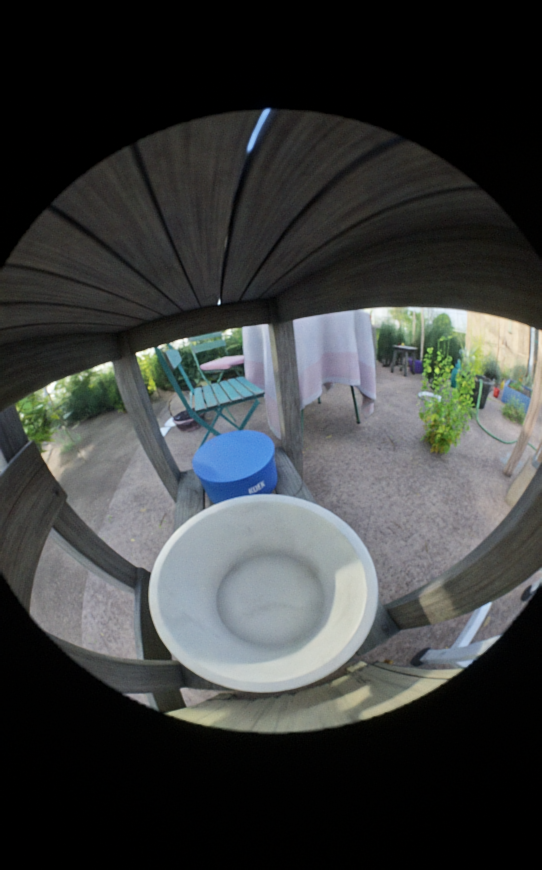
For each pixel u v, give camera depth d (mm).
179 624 118
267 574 274
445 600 71
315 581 250
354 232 95
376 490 746
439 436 759
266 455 449
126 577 234
